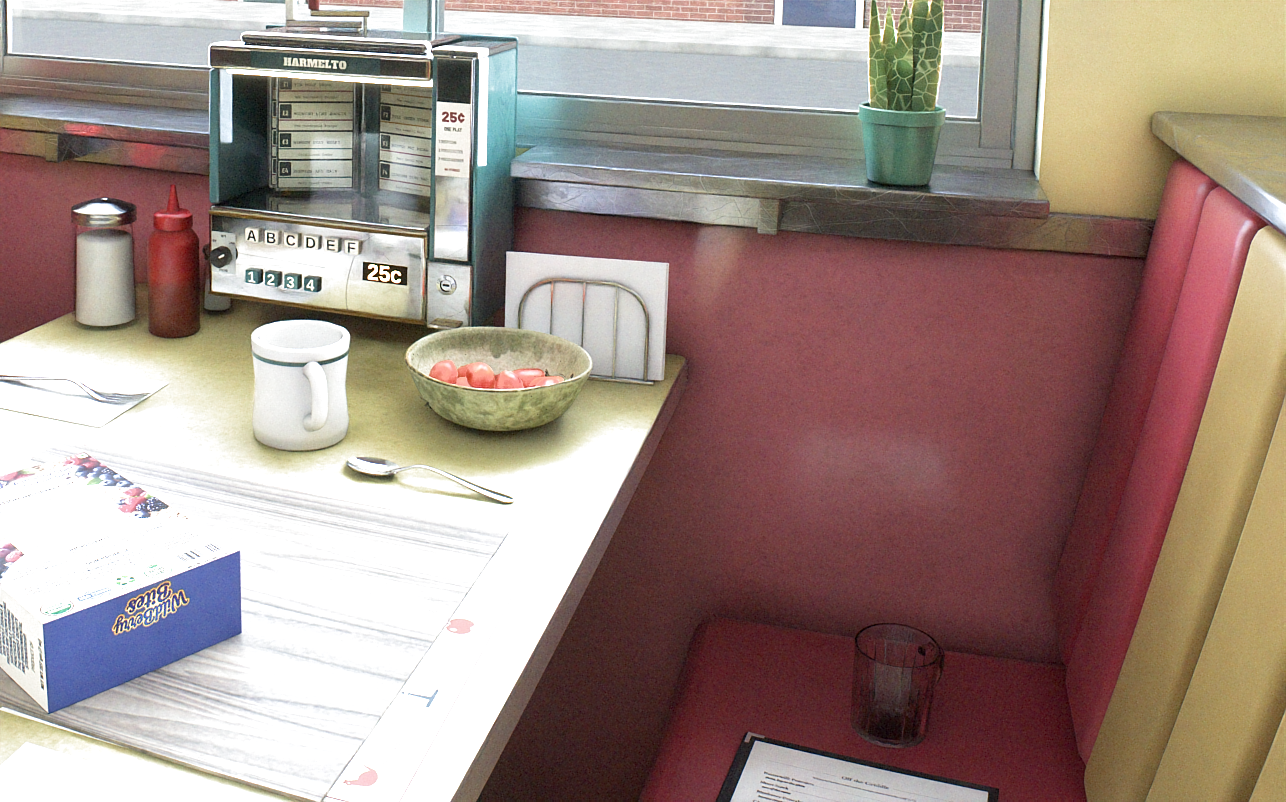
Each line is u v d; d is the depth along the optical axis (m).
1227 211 0.940
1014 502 1.233
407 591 0.833
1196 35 1.157
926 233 1.246
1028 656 1.232
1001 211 1.135
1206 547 0.792
